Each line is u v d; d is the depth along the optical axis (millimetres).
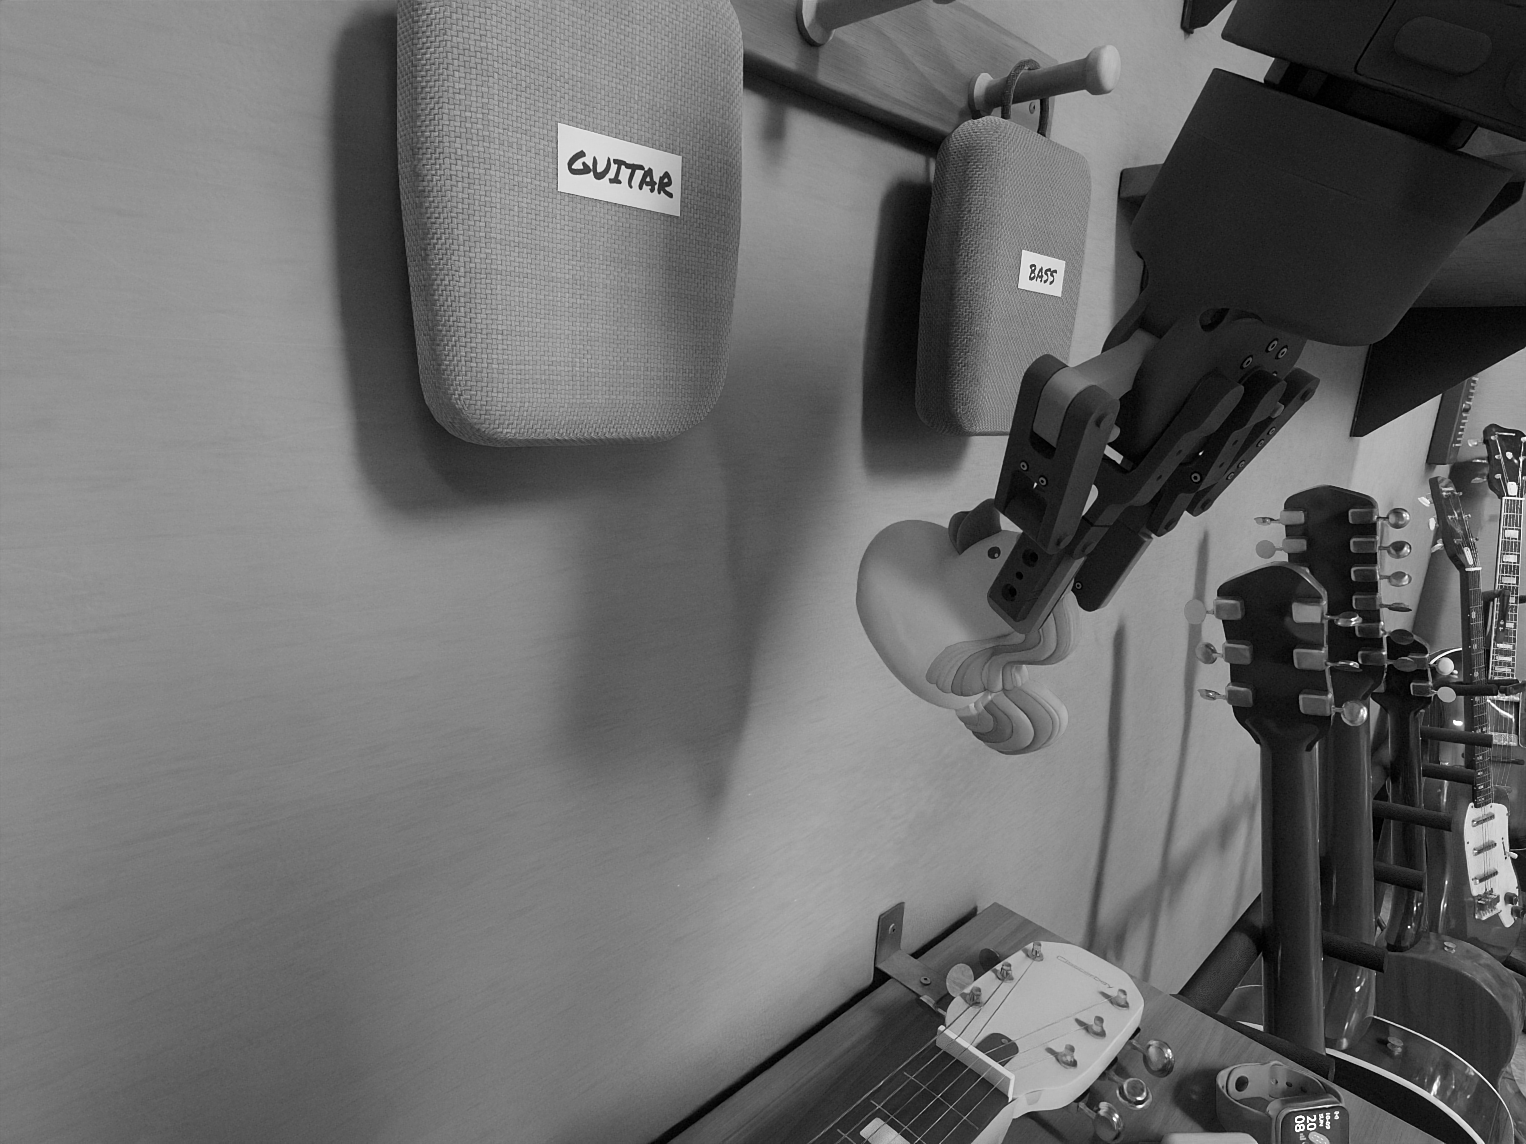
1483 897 1604
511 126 255
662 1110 515
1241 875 1487
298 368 294
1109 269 687
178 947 306
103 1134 302
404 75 252
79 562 263
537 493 368
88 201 247
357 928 352
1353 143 189
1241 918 858
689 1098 531
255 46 266
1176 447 246
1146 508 299
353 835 343
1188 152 219
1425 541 2156
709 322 323
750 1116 518
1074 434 224
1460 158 186
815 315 464
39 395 248
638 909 465
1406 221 195
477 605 360
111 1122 303
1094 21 596
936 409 475
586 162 274
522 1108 437
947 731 661
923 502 573
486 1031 410
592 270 284
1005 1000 561
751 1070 572
